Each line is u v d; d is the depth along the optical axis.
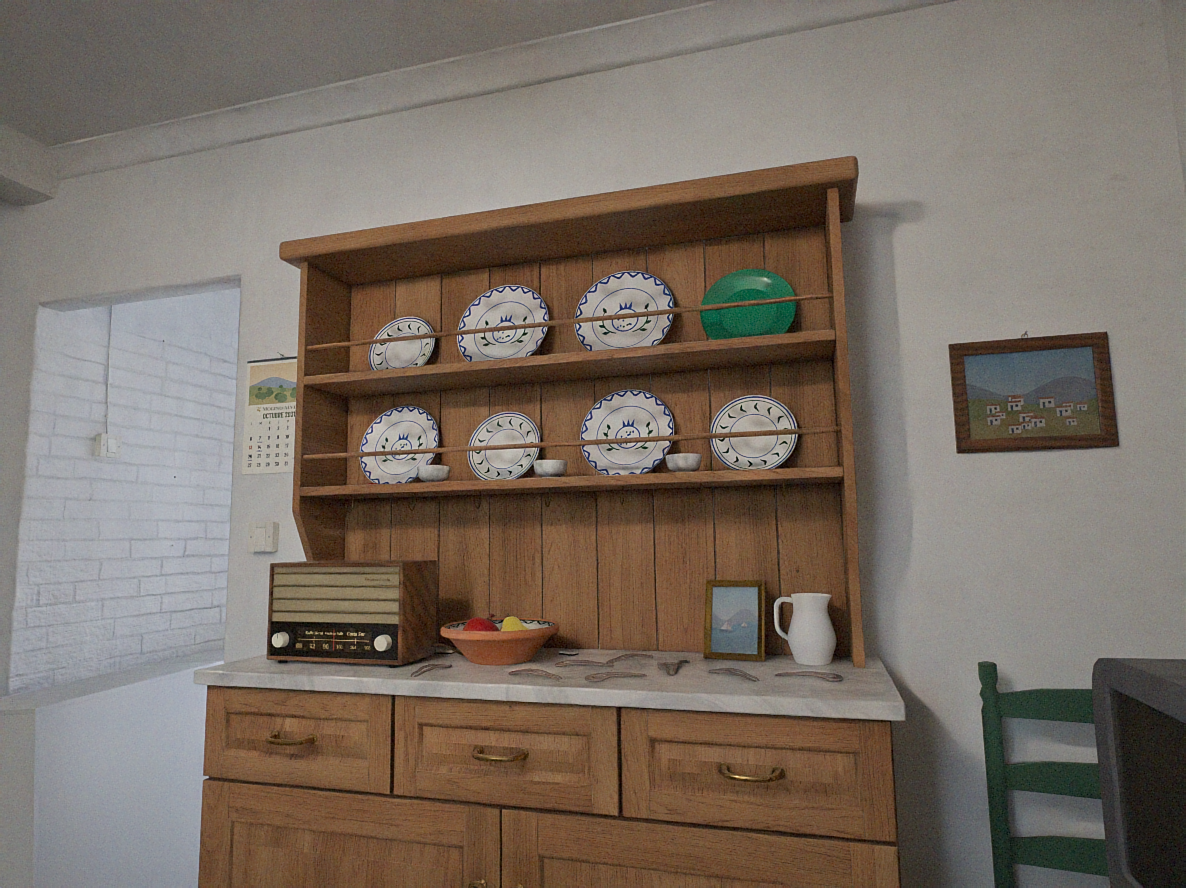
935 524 1.628
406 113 2.160
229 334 3.336
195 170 2.368
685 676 1.444
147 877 2.260
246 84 2.170
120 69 2.088
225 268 2.287
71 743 2.057
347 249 1.871
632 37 1.948
